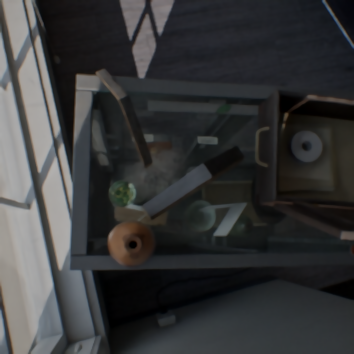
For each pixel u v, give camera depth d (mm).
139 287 1825
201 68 2049
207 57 2065
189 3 2097
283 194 803
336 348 897
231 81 2066
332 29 2218
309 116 840
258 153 744
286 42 2156
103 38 1988
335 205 719
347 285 1987
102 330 1213
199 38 2075
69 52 1947
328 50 2192
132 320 1693
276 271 1944
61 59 1935
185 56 2045
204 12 2103
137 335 1439
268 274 1935
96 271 1665
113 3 2026
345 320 1062
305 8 2211
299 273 1962
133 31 2020
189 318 1498
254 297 1575
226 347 1082
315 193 815
